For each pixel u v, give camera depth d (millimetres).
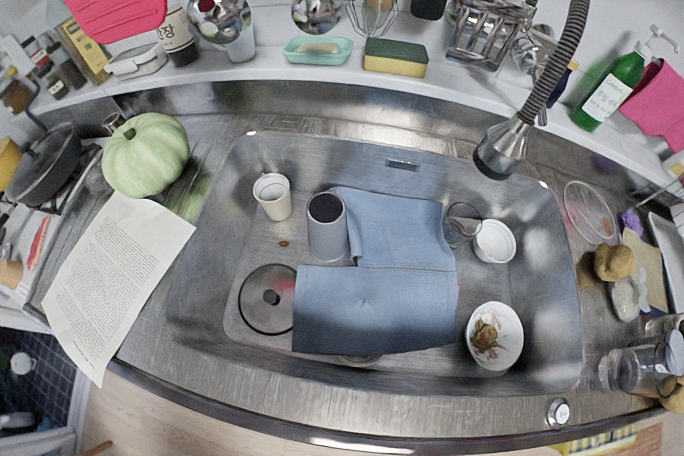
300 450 853
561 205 368
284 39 375
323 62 338
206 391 249
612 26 184
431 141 417
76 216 352
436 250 519
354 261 526
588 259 322
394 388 280
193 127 437
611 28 188
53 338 962
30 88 414
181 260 322
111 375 925
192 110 445
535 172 399
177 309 320
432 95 343
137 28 136
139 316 283
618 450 689
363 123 432
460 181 454
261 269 508
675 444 579
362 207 561
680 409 150
